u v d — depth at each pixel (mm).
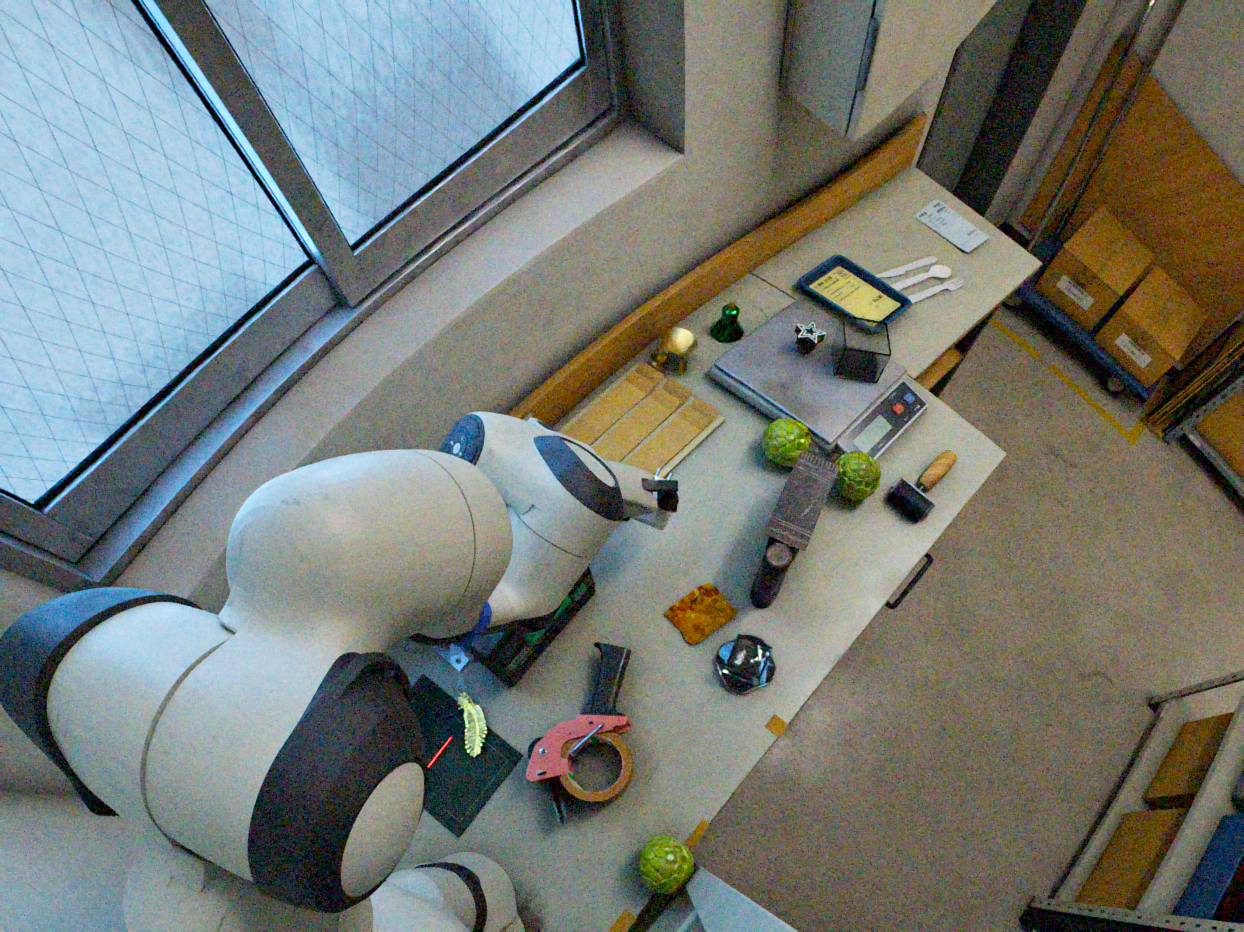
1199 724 1780
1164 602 2032
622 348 865
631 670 899
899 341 990
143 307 421
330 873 227
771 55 609
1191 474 2102
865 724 1835
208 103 391
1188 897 1394
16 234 367
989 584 1917
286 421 538
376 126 448
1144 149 1553
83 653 193
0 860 397
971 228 1033
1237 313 1730
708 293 915
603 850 885
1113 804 1828
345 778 222
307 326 527
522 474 485
